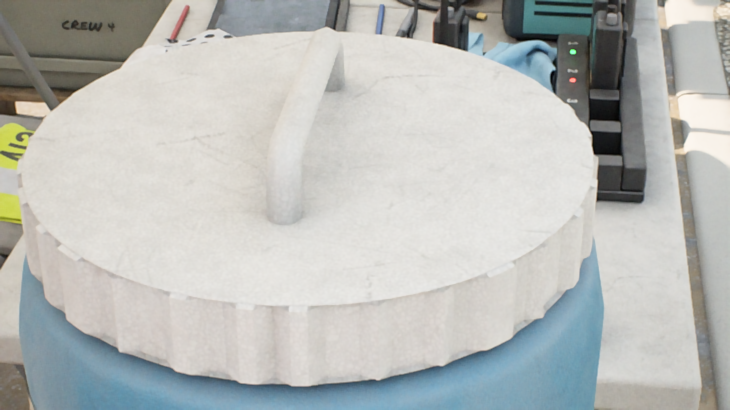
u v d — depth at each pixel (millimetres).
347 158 763
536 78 1988
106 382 699
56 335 725
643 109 1929
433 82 842
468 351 689
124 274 667
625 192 1707
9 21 3012
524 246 687
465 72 854
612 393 1431
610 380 1425
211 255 681
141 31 2984
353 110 811
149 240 693
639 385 1423
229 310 651
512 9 2084
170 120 802
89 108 815
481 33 2111
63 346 720
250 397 675
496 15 2206
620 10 1912
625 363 1442
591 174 747
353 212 715
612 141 1770
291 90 743
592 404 803
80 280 686
